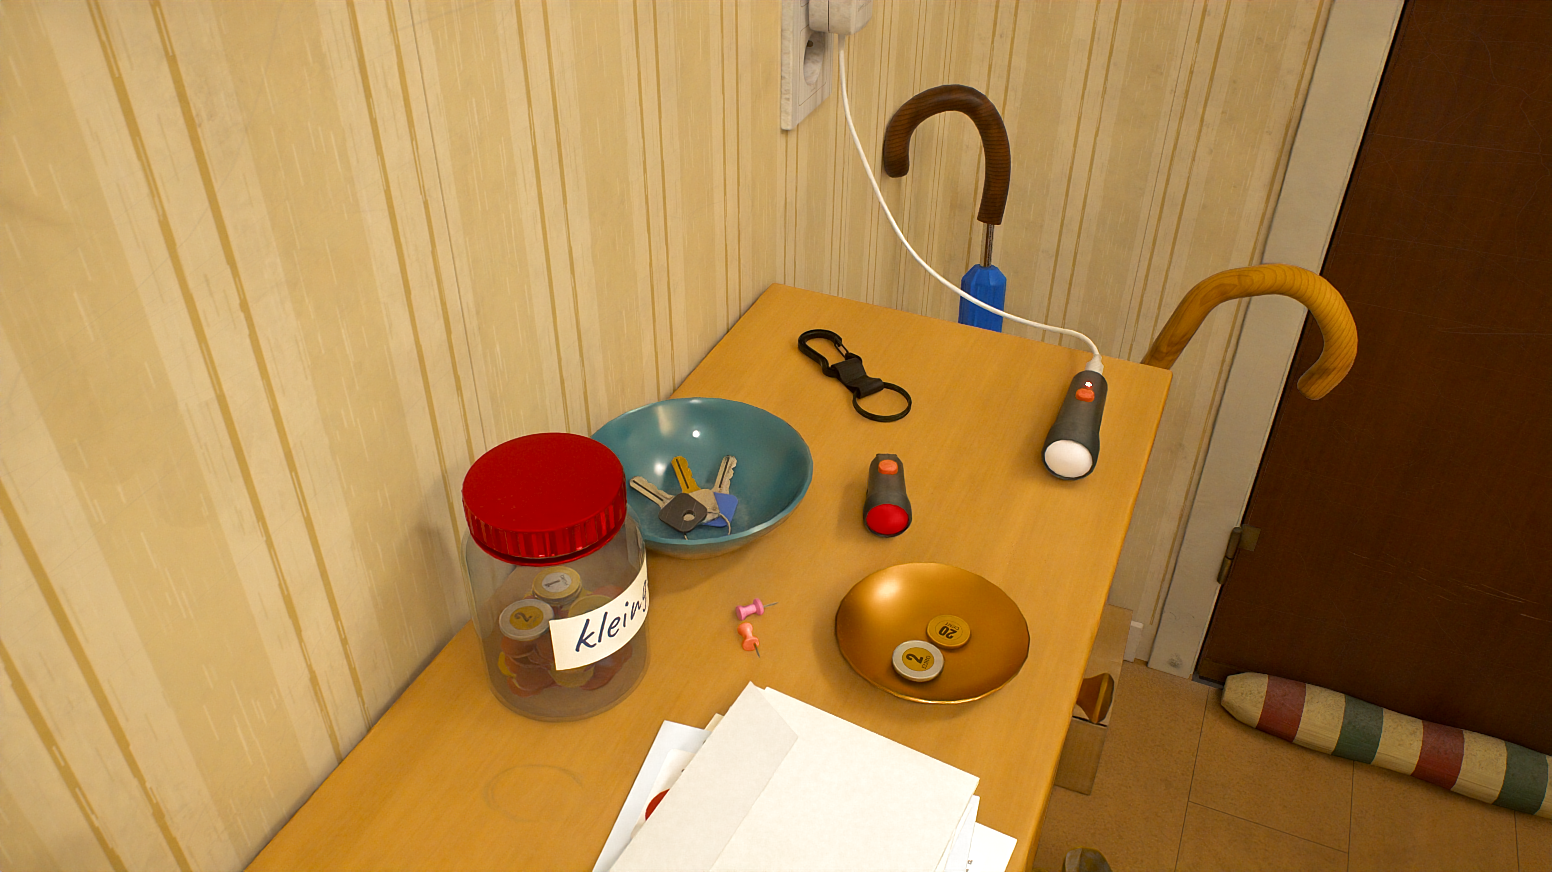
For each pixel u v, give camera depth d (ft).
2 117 1.090
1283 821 4.848
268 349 1.475
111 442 1.291
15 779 1.282
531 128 1.885
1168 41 4.009
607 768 1.753
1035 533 2.187
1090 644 1.969
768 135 2.791
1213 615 5.275
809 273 3.307
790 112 2.812
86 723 1.353
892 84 3.587
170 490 1.385
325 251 1.525
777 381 2.583
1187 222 4.326
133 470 1.328
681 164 2.407
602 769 1.752
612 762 1.762
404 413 1.763
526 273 1.976
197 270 1.343
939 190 4.451
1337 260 4.184
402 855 1.632
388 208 1.617
